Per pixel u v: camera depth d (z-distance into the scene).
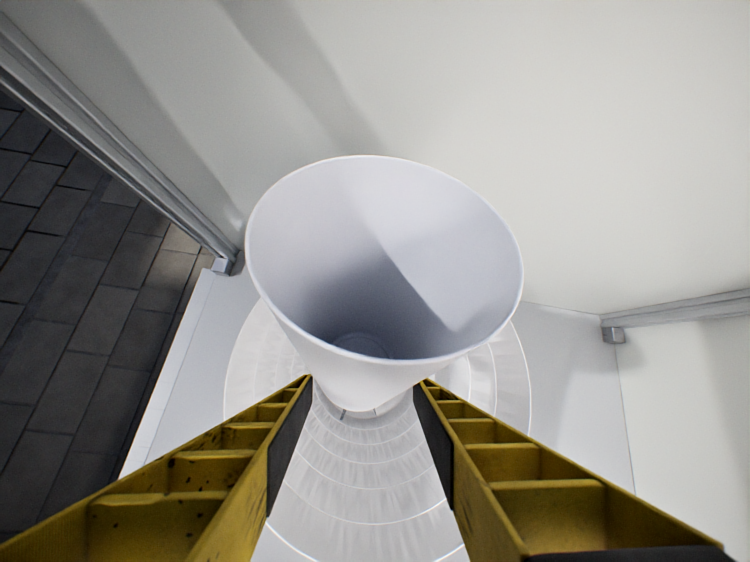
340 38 0.158
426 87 0.177
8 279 1.257
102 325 1.239
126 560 0.058
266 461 0.079
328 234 0.131
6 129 1.495
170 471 0.074
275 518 0.205
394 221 0.135
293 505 0.227
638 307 0.512
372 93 0.187
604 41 0.140
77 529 0.056
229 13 0.154
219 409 0.456
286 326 0.065
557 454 0.076
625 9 0.128
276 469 0.085
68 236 1.354
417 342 0.168
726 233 0.270
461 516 0.075
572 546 0.064
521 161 0.223
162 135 0.259
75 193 1.422
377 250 0.151
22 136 1.492
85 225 1.381
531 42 0.146
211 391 0.463
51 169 1.449
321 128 0.222
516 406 0.259
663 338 0.489
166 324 1.274
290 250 0.112
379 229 0.140
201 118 0.231
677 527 0.054
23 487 1.032
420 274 0.149
